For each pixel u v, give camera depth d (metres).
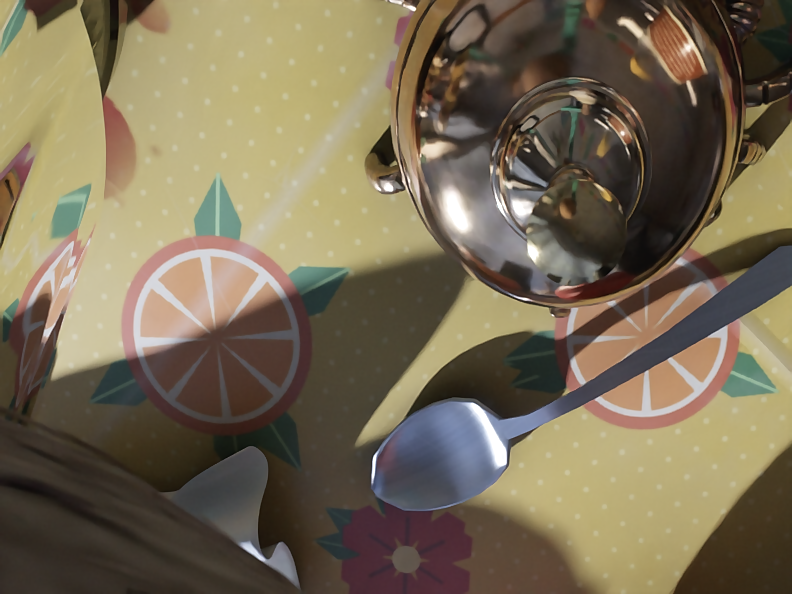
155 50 0.409
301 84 0.409
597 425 0.446
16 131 0.245
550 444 0.450
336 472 0.460
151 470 0.466
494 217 0.365
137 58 0.410
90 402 0.457
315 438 0.456
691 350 0.433
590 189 0.323
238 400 0.453
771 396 0.437
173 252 0.434
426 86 0.362
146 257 0.435
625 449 0.448
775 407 0.438
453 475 0.454
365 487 0.462
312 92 0.410
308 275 0.433
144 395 0.455
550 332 0.434
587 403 0.443
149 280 0.438
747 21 0.373
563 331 0.434
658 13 0.348
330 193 0.422
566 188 0.323
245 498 0.448
